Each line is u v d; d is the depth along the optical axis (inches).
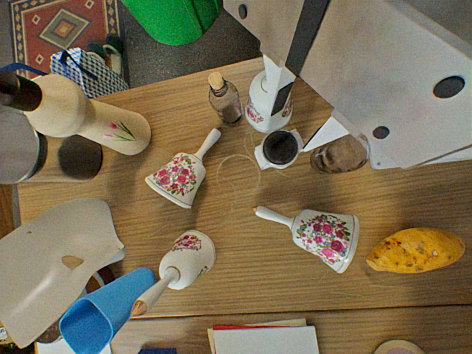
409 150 2.74
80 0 46.60
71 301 8.43
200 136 11.20
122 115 9.43
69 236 10.78
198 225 11.16
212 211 11.04
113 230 11.71
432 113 2.25
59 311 8.07
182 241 10.02
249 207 10.71
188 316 11.34
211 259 10.46
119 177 12.00
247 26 3.82
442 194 9.26
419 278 9.37
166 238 11.46
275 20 3.20
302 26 2.85
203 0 35.27
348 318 9.85
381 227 9.66
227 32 41.05
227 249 10.88
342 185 9.97
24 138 8.68
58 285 9.29
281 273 10.40
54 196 12.74
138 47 44.30
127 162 11.92
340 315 9.91
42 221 10.10
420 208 9.40
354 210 9.87
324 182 10.11
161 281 7.53
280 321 10.33
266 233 10.55
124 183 11.94
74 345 7.94
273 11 3.13
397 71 2.27
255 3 3.32
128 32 44.73
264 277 10.54
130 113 10.17
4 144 8.85
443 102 2.11
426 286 9.32
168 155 11.50
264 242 10.56
